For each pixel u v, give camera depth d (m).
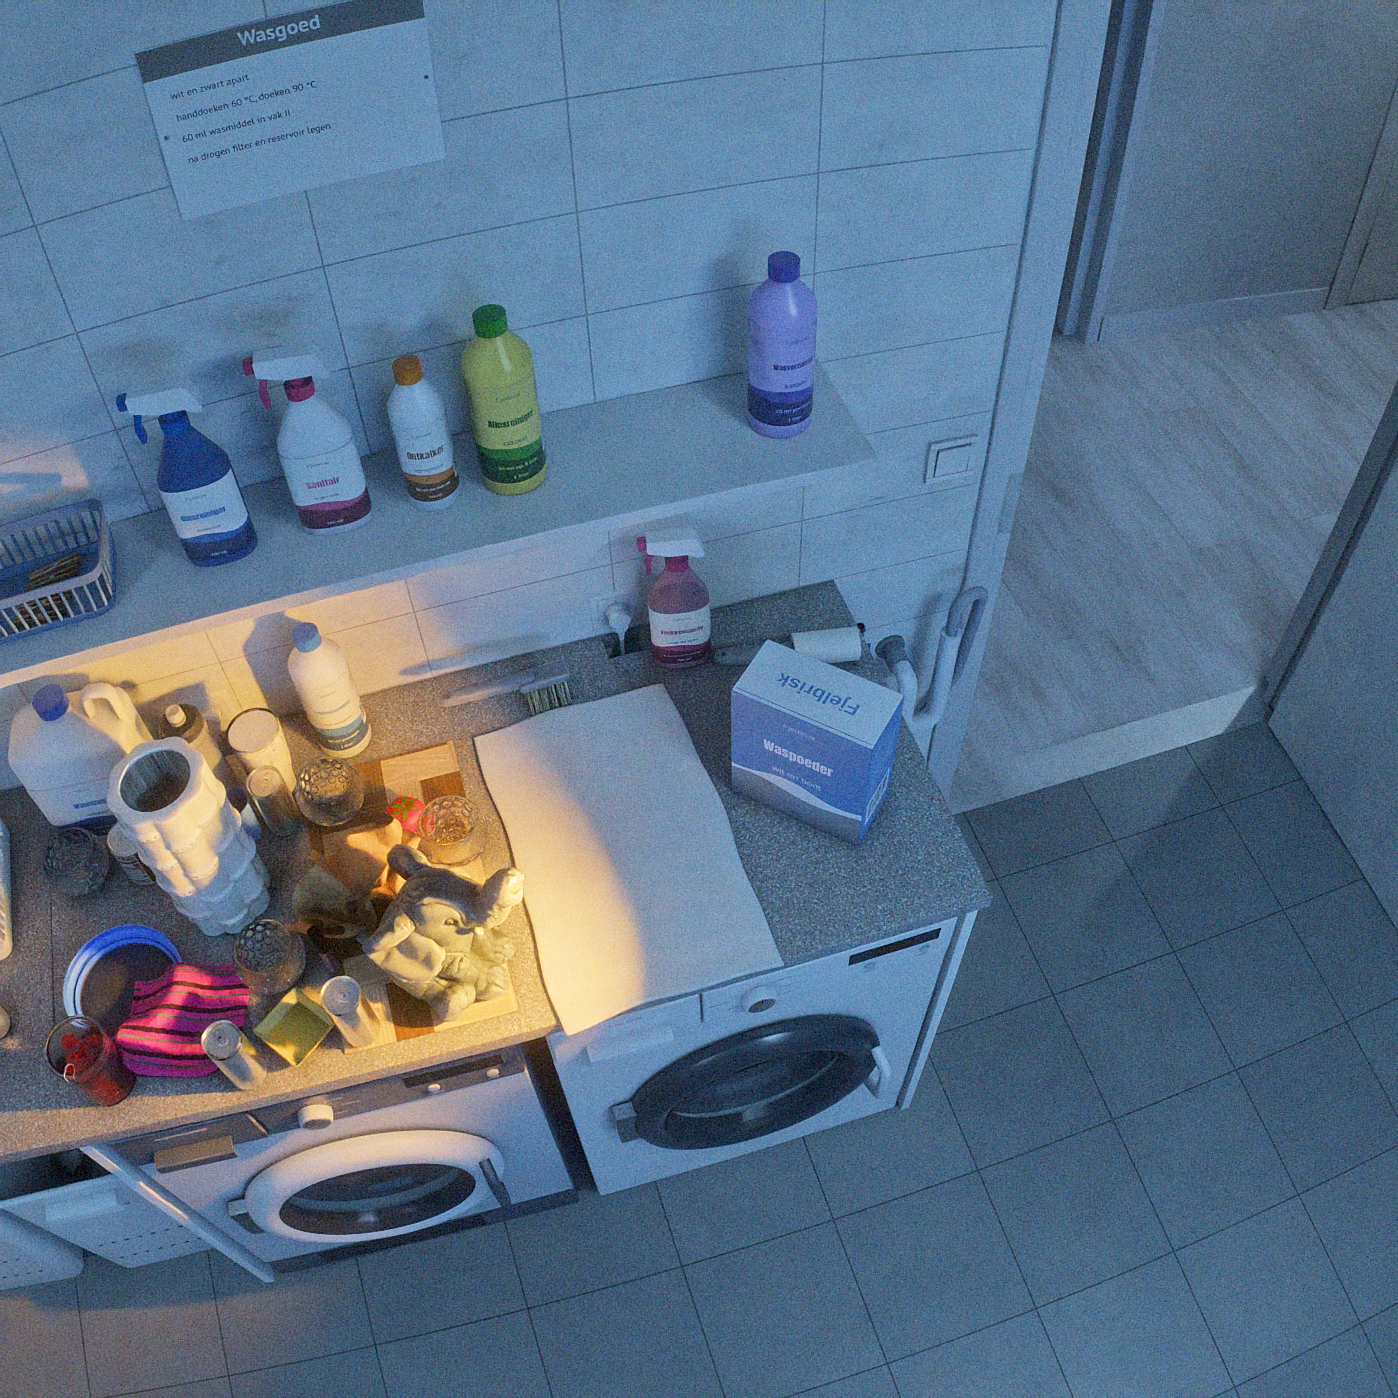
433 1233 2.235
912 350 1.732
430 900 1.470
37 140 1.114
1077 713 3.025
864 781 1.636
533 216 1.396
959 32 1.350
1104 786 2.895
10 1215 1.946
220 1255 2.244
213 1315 2.169
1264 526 3.424
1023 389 1.849
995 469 1.971
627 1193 2.341
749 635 1.997
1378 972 2.575
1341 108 3.418
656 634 1.897
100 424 1.412
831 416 1.615
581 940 1.673
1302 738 2.852
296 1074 1.558
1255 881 2.729
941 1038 2.528
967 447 1.898
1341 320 4.080
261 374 1.311
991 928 2.679
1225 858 2.768
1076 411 3.723
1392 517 2.343
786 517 1.923
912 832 1.774
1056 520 3.431
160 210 1.231
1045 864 2.772
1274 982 2.575
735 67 1.316
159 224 1.243
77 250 1.229
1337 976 2.575
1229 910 2.687
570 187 1.380
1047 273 1.696
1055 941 2.655
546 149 1.332
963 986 2.597
